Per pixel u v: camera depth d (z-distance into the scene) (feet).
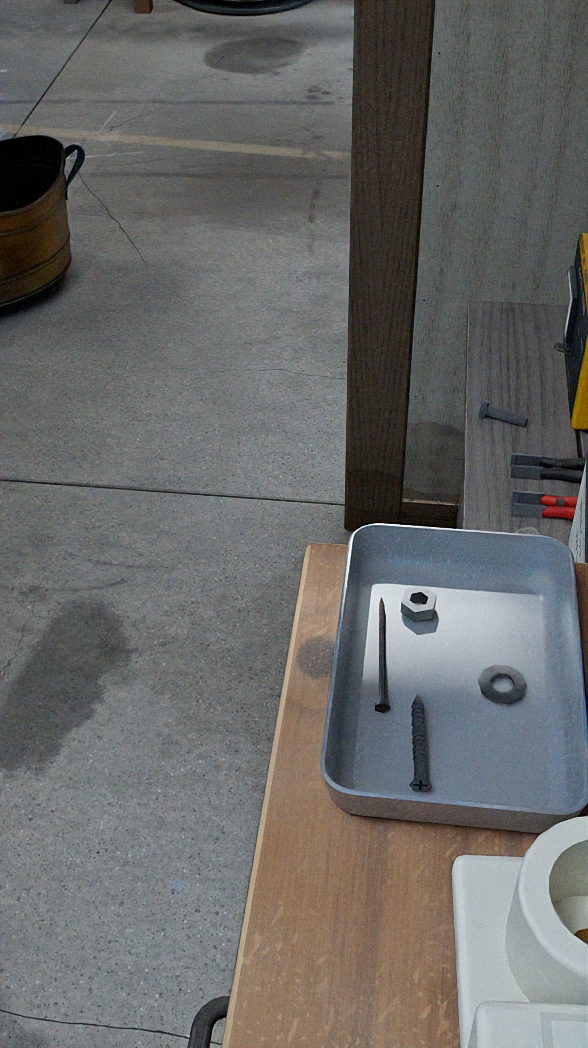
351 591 1.442
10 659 4.835
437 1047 1.070
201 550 5.307
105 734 4.538
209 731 4.541
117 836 4.196
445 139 4.001
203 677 4.745
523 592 1.491
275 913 1.172
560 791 1.260
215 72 9.568
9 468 5.771
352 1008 1.098
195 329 6.686
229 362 6.431
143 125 8.807
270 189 7.983
